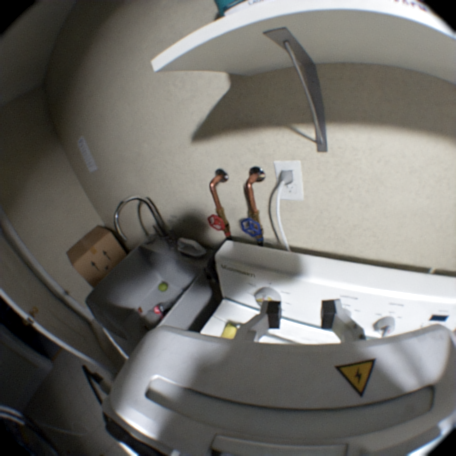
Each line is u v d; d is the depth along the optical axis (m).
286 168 0.429
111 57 0.400
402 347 0.050
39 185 1.103
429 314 0.194
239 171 0.514
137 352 0.090
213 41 0.113
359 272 0.309
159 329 0.109
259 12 0.072
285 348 0.080
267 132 0.398
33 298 0.795
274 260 0.406
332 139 0.328
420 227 0.301
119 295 0.950
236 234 0.702
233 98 0.376
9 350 0.618
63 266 1.408
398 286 0.247
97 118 0.680
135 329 0.906
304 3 0.051
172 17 0.246
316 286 0.338
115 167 0.872
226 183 0.568
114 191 1.071
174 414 0.051
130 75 0.438
